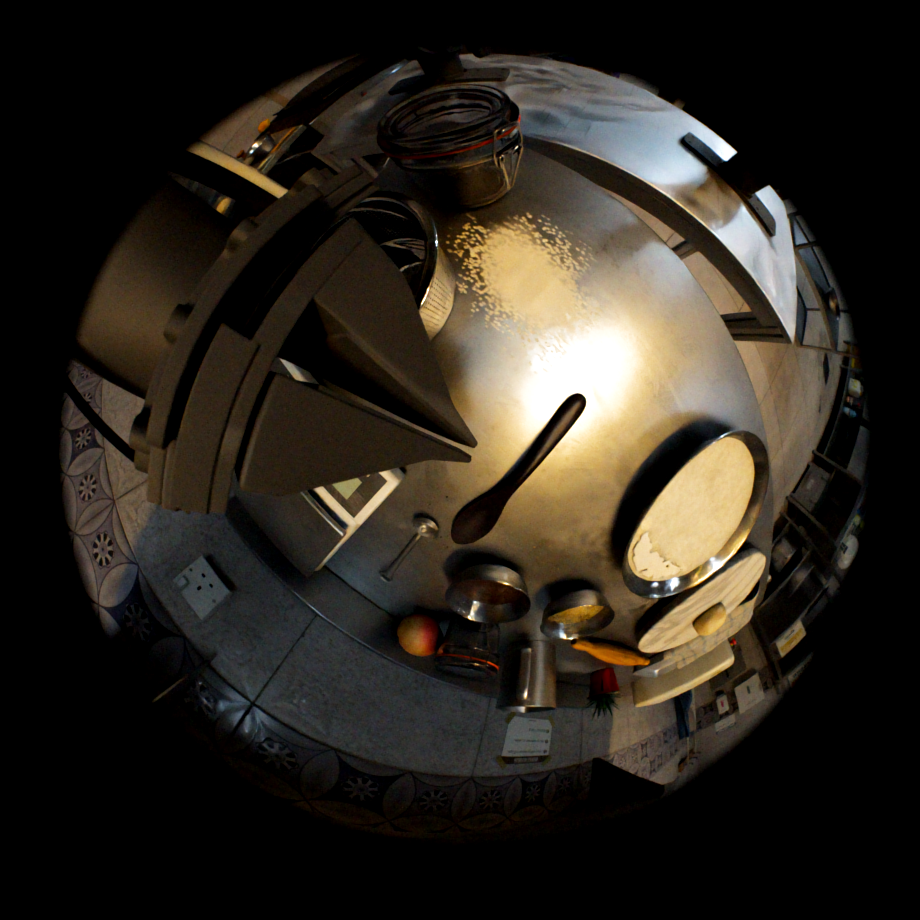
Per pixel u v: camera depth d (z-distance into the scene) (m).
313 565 0.243
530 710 0.228
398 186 0.128
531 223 0.129
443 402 0.068
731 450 0.133
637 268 0.122
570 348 0.163
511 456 0.205
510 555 0.246
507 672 0.272
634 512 0.197
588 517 0.210
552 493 0.209
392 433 0.054
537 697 0.205
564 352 0.165
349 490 0.205
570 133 0.070
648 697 0.321
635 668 0.318
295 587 0.286
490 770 0.139
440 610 0.322
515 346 0.172
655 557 0.188
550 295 0.151
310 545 0.223
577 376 0.169
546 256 0.139
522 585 0.216
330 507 0.209
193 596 0.128
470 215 0.135
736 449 0.129
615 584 0.235
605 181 0.116
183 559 0.157
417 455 0.064
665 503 0.170
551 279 0.146
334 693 0.194
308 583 0.309
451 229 0.144
